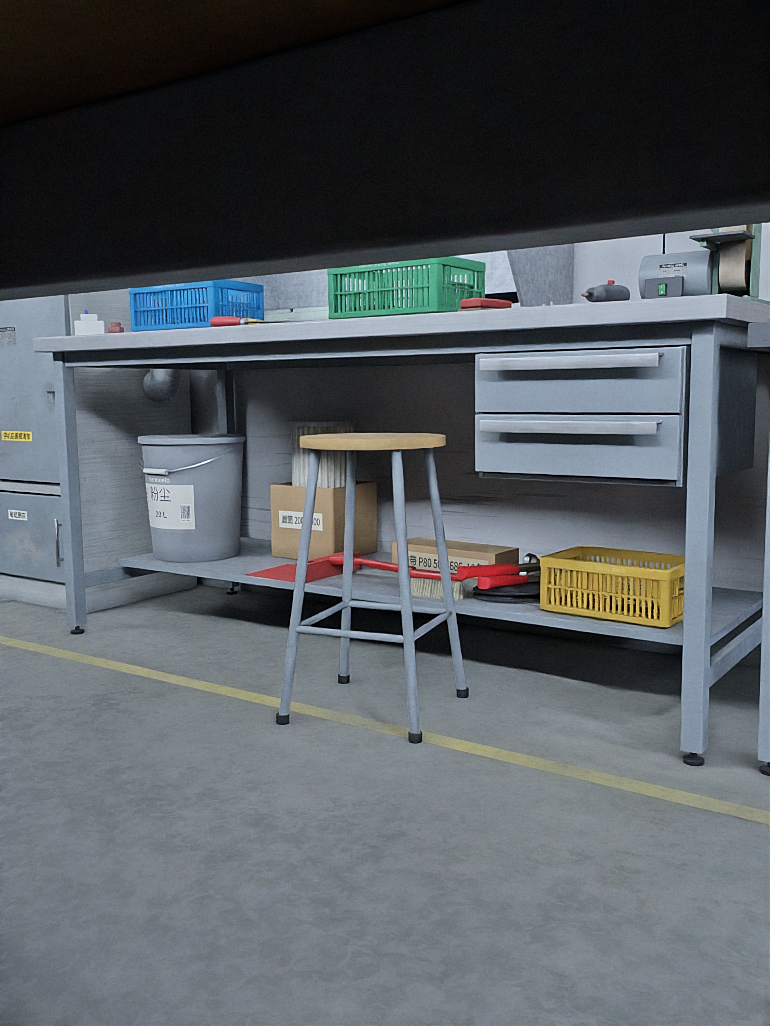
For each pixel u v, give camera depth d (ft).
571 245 8.254
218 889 4.415
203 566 8.967
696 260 6.535
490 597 7.340
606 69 0.497
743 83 0.460
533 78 0.520
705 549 5.606
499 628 9.155
